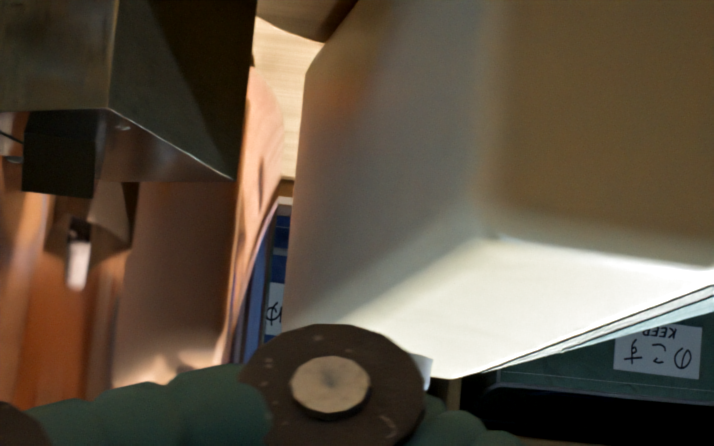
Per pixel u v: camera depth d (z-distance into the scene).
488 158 0.228
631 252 0.231
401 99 0.268
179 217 0.331
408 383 0.101
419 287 0.260
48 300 0.320
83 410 0.100
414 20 0.267
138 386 0.102
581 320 0.271
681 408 2.562
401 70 0.271
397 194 0.262
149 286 0.325
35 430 0.098
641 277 0.236
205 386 0.101
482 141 0.229
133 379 0.320
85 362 0.318
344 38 0.316
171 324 0.326
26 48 0.267
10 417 0.098
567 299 0.255
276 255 2.181
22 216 0.324
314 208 0.320
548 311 0.266
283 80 0.379
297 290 0.325
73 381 0.317
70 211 0.324
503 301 0.261
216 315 0.335
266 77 0.378
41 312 0.319
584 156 0.230
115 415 0.099
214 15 0.290
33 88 0.265
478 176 0.228
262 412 0.099
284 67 0.370
